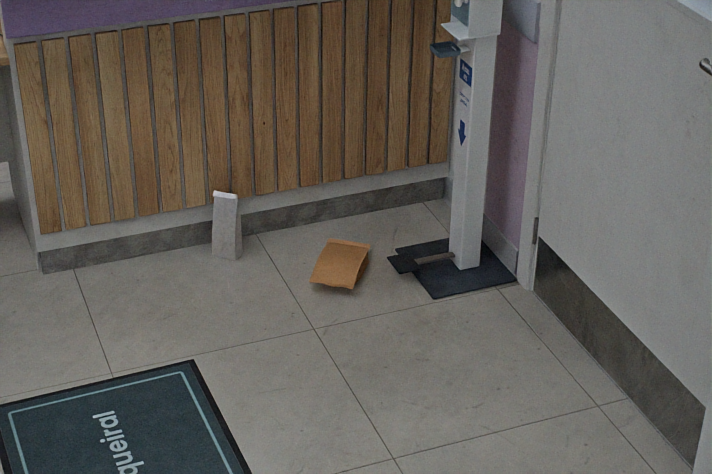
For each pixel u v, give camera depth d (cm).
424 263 393.1
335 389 347.2
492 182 399.6
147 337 366.9
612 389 348.0
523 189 380.0
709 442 270.1
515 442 329.1
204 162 393.6
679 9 287.9
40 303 381.2
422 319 375.4
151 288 388.4
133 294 385.5
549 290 376.1
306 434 331.3
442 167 428.0
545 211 369.2
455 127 418.6
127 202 389.1
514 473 319.2
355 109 401.8
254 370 354.2
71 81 364.1
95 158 377.5
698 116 289.2
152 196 391.2
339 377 351.7
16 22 348.0
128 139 380.1
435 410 339.9
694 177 295.2
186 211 400.3
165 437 329.0
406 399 343.8
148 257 403.2
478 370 354.8
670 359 320.0
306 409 339.9
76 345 363.5
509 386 348.8
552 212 365.2
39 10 348.6
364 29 388.3
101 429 331.5
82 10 353.0
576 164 346.7
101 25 357.3
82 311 377.8
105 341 365.2
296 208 416.2
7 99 384.6
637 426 334.9
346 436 330.7
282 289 388.4
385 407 340.8
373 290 388.2
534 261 382.1
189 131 384.3
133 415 336.4
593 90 330.9
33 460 321.2
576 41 334.4
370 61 394.9
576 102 340.4
